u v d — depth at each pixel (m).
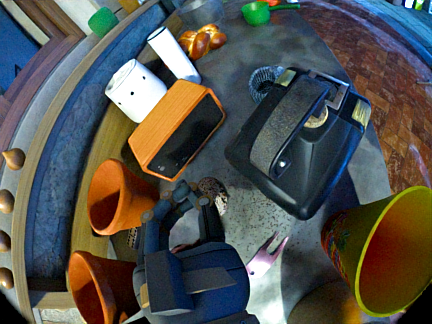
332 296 0.061
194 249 0.078
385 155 0.626
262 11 0.341
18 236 0.054
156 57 0.510
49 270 0.116
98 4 0.324
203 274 0.055
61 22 0.301
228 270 0.062
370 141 0.143
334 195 0.142
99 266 0.115
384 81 0.804
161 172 0.218
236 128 0.255
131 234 0.223
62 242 0.187
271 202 0.176
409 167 0.467
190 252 0.074
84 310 0.069
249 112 0.259
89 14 0.346
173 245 0.196
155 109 0.236
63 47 0.334
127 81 0.251
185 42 0.387
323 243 0.109
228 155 0.113
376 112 0.774
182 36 0.412
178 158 0.231
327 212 0.137
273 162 0.067
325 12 1.590
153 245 0.087
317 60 0.246
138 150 0.206
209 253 0.071
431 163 0.327
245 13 0.364
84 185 0.239
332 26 1.389
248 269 0.139
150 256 0.054
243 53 0.350
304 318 0.056
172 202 0.132
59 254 0.164
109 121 0.324
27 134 0.171
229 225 0.183
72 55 0.277
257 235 0.161
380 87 0.814
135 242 0.213
